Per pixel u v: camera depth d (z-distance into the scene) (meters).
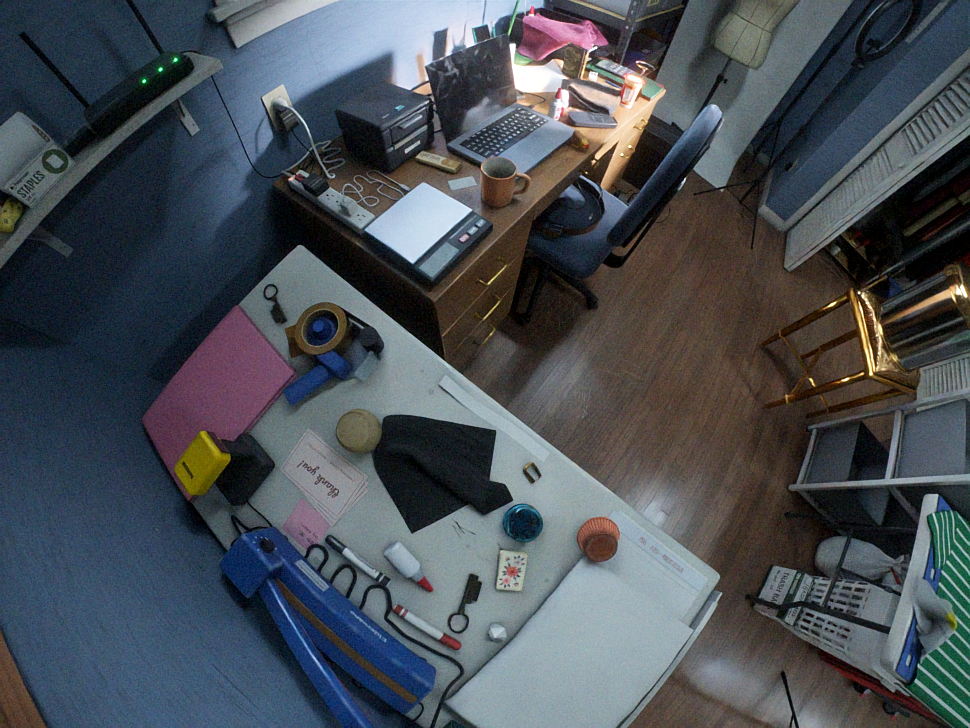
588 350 1.464
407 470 0.589
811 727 0.826
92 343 0.587
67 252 0.432
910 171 0.769
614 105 0.907
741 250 1.704
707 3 1.292
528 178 0.706
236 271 0.919
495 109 0.855
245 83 0.555
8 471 0.235
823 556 1.071
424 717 0.438
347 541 0.546
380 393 0.633
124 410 0.590
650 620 0.455
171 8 0.324
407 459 0.592
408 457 0.585
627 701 0.406
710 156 1.994
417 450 0.589
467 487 0.568
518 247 0.944
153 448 0.601
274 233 0.959
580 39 0.887
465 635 0.498
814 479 1.147
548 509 0.574
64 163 0.279
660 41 1.388
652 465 1.311
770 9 0.914
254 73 0.553
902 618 0.452
